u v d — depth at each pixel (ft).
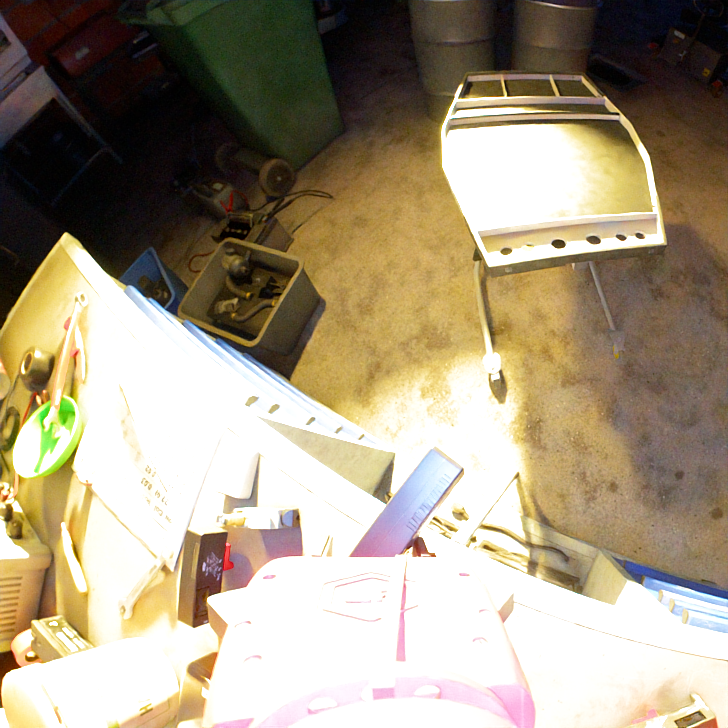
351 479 2.442
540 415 4.125
